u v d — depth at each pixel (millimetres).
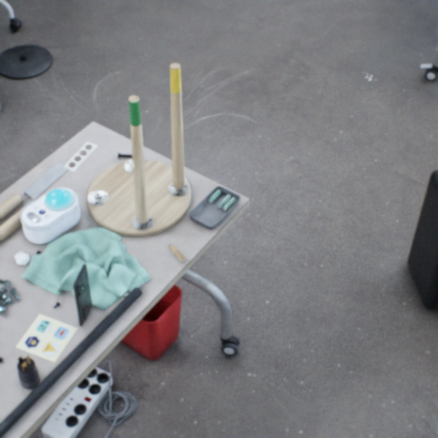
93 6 4401
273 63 4051
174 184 2317
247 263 3139
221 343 2879
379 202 3377
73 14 4345
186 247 2223
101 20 4307
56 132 3670
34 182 2396
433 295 2898
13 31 4228
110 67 4016
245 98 3854
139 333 2730
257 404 2710
